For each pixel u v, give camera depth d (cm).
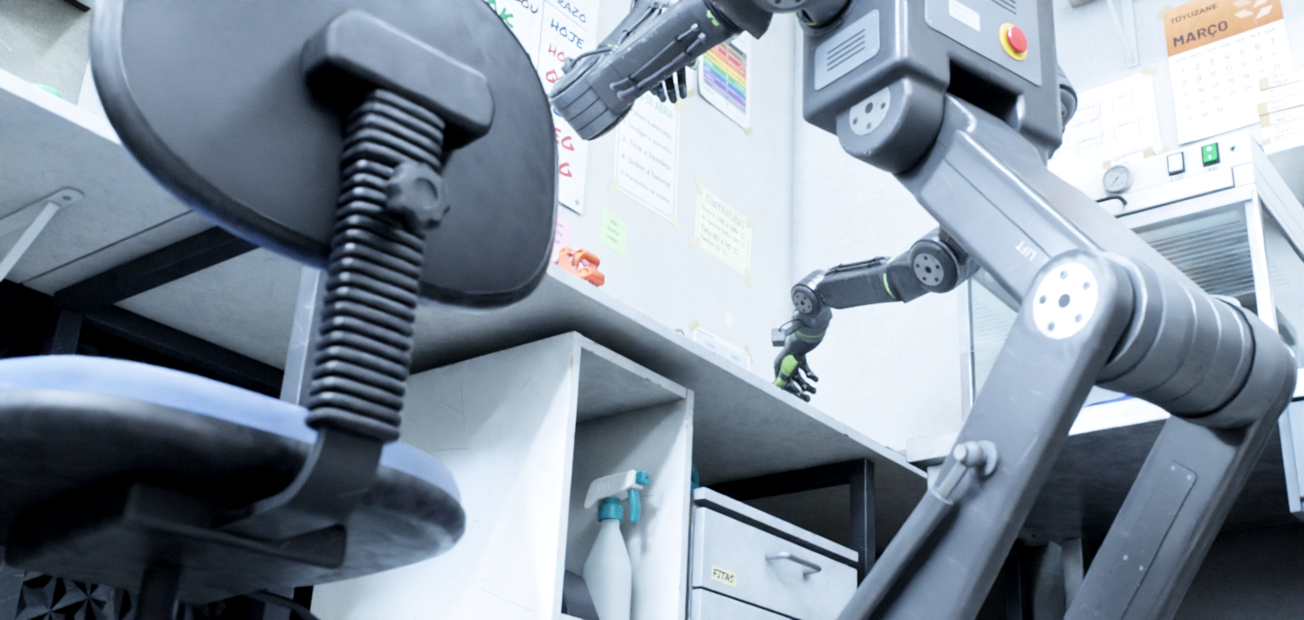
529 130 114.3
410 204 92.2
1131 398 200.6
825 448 220.6
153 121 90.0
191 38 93.3
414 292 95.2
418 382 188.6
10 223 158.0
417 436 184.8
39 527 102.1
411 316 94.2
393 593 177.2
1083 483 225.2
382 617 177.0
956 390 292.9
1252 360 128.6
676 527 183.0
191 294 175.3
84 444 87.9
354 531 105.4
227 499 96.9
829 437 215.5
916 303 306.6
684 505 184.0
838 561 214.7
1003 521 122.3
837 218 328.6
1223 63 280.2
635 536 186.8
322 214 95.1
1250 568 244.2
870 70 155.4
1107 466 216.6
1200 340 124.3
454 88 101.3
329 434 88.7
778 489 232.3
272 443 92.8
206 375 194.2
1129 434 202.4
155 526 92.9
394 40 98.4
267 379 196.1
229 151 92.0
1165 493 139.1
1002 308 292.8
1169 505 138.4
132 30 91.4
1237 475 134.4
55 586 170.7
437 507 102.5
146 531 93.4
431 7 108.7
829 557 212.6
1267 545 243.7
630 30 189.3
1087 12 304.9
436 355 190.9
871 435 302.1
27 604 167.3
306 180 95.0
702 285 299.7
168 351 185.7
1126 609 139.3
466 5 112.3
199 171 90.6
